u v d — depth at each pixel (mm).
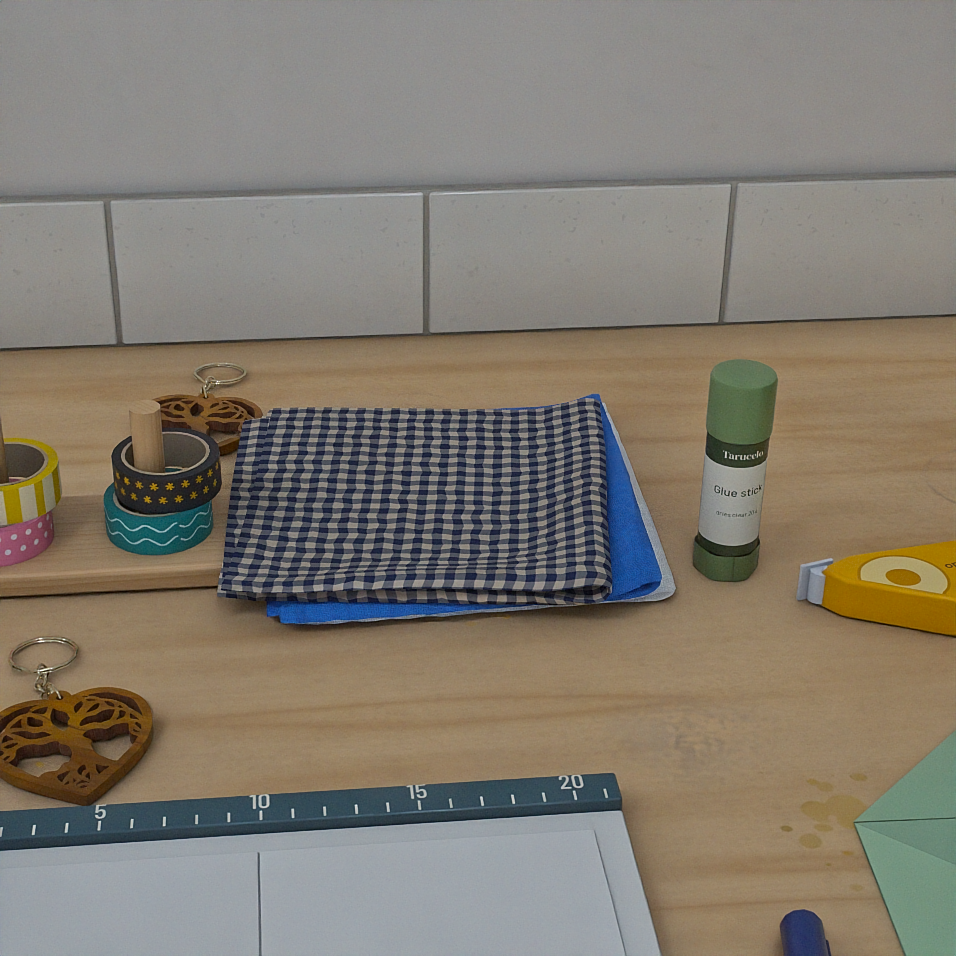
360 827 563
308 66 820
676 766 606
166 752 608
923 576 676
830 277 897
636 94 845
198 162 837
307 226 851
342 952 516
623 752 611
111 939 519
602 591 671
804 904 550
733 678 649
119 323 867
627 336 892
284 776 598
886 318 915
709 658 659
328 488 735
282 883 540
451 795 571
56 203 832
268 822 560
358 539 702
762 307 901
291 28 810
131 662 651
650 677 649
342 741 614
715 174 870
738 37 837
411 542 700
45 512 688
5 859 548
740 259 886
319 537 703
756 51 841
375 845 555
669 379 853
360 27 814
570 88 840
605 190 860
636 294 890
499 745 614
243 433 778
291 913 529
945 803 590
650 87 844
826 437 806
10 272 846
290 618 664
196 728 619
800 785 598
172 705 630
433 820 567
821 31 840
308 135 837
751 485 682
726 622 679
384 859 549
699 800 591
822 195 874
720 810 587
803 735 621
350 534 705
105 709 615
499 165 855
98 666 649
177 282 858
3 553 680
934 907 548
